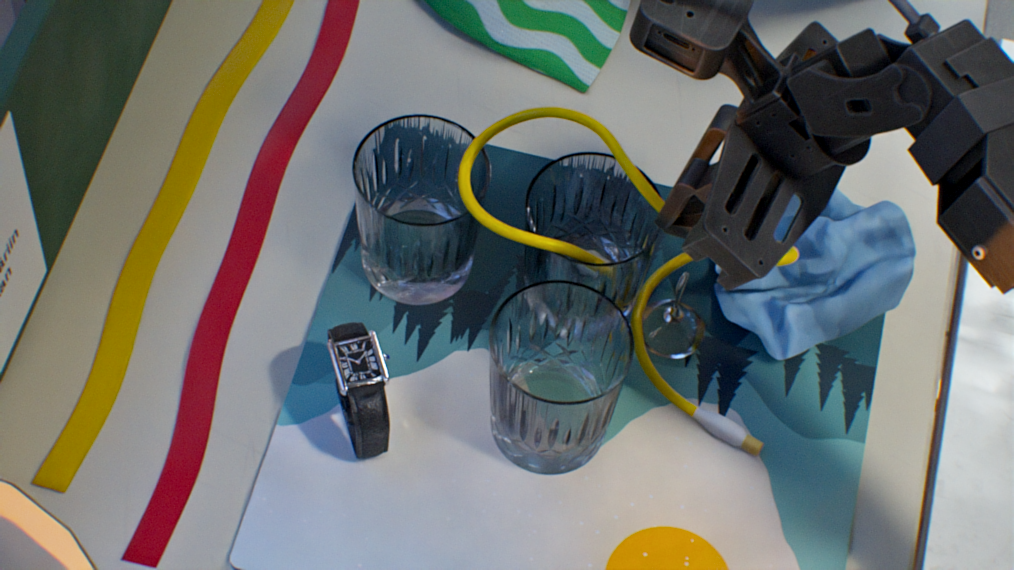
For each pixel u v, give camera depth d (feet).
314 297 3.807
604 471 3.620
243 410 3.661
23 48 3.388
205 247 3.856
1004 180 2.776
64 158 3.716
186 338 3.739
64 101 3.637
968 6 4.327
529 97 4.112
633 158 4.040
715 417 3.644
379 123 4.050
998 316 4.545
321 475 3.580
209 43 4.140
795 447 3.672
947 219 2.843
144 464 3.587
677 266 3.830
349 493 3.563
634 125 4.088
